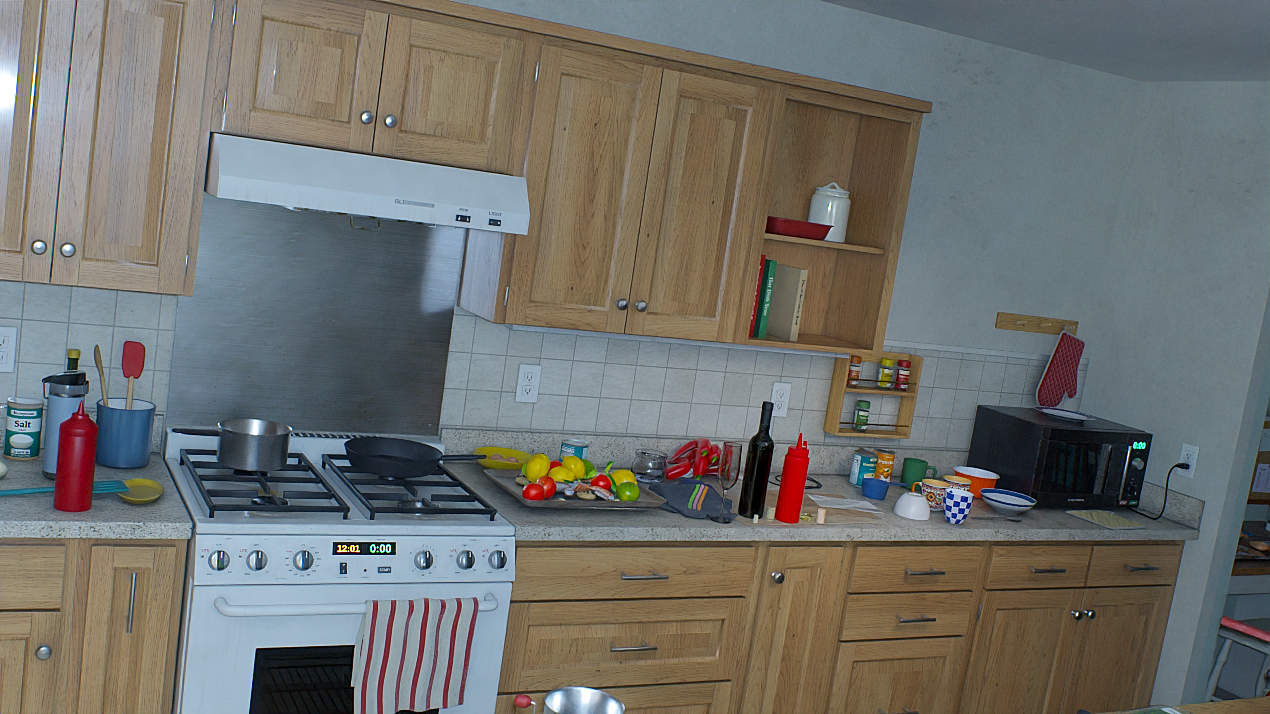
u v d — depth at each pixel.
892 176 3.937
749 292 3.688
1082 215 4.638
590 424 3.869
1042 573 4.019
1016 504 4.029
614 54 3.362
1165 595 4.313
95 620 2.732
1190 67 4.145
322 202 2.925
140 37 2.819
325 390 3.476
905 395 4.312
